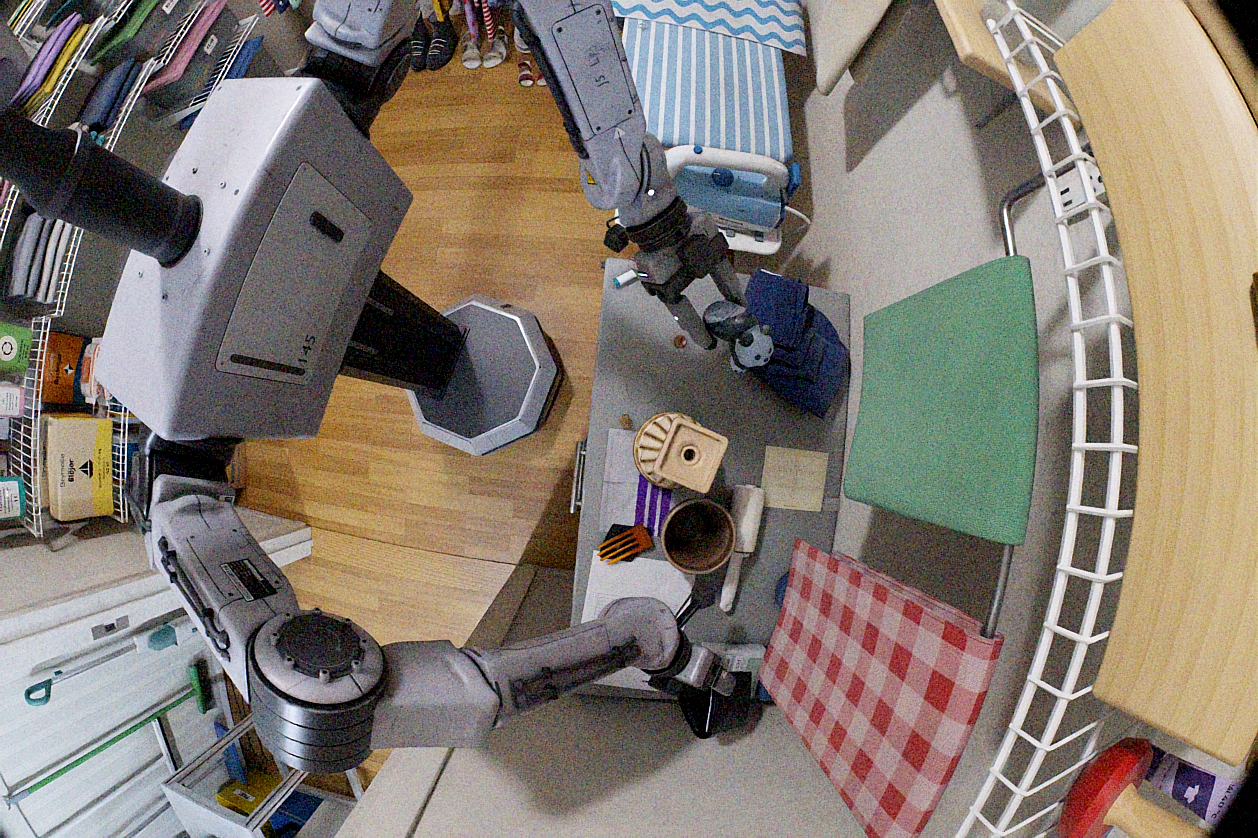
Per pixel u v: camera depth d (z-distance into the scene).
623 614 0.438
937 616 0.264
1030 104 0.123
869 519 0.629
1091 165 0.213
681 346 0.736
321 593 1.566
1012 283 0.222
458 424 1.342
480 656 0.290
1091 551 0.228
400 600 1.567
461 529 1.579
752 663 0.687
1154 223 0.074
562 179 1.627
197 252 0.254
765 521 0.728
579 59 0.262
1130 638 0.078
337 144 0.325
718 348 0.738
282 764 1.403
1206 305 0.056
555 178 1.627
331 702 0.188
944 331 0.297
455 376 1.347
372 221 0.437
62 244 0.541
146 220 0.200
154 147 0.961
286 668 0.186
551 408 1.595
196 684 1.286
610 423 0.734
